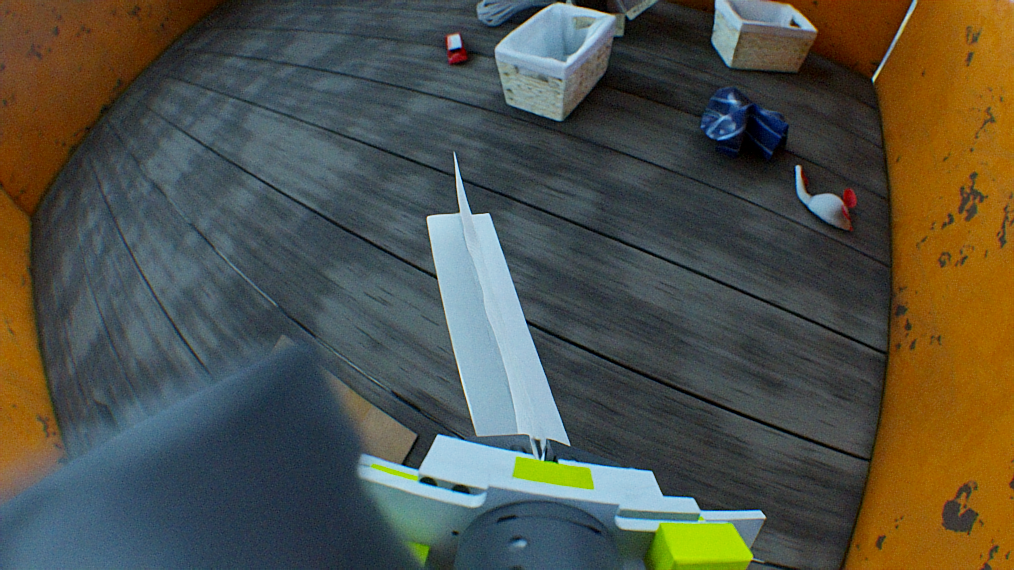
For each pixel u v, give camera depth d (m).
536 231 0.640
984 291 0.350
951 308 0.413
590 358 0.540
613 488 0.143
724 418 0.498
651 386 0.521
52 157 0.745
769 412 0.501
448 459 0.136
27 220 0.626
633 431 0.491
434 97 0.814
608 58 0.823
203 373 0.486
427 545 0.113
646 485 0.149
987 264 0.356
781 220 0.664
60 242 0.609
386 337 0.544
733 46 0.841
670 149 0.740
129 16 0.912
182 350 0.501
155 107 0.929
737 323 0.568
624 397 0.513
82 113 0.866
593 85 0.814
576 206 0.666
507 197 0.681
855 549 0.381
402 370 0.521
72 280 0.544
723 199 0.683
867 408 0.496
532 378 0.273
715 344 0.552
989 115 0.391
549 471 0.129
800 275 0.610
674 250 0.628
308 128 0.777
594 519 0.115
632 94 0.828
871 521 0.385
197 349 0.506
